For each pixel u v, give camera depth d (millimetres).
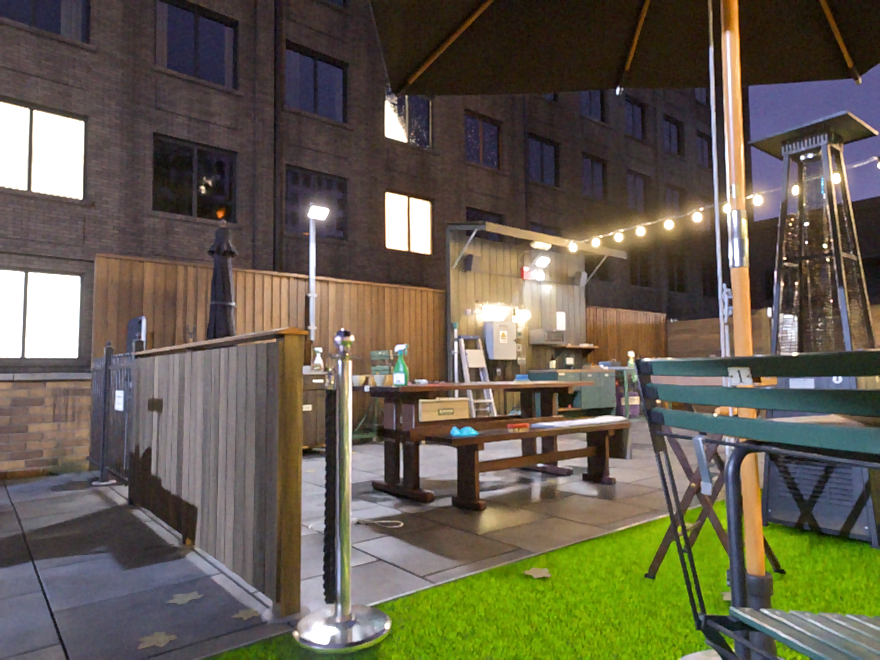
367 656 1739
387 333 7395
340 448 1906
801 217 3373
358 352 7103
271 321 6435
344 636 1784
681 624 1942
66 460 5162
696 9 2206
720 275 1528
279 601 2000
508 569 2490
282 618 1993
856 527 2824
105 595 2253
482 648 1775
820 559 2601
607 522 3224
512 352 8351
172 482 3047
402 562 2574
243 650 1781
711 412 10896
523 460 3921
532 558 2630
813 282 3089
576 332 9623
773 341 3200
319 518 3379
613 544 2823
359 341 7124
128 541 2980
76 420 5228
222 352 2520
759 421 659
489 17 2238
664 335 11592
